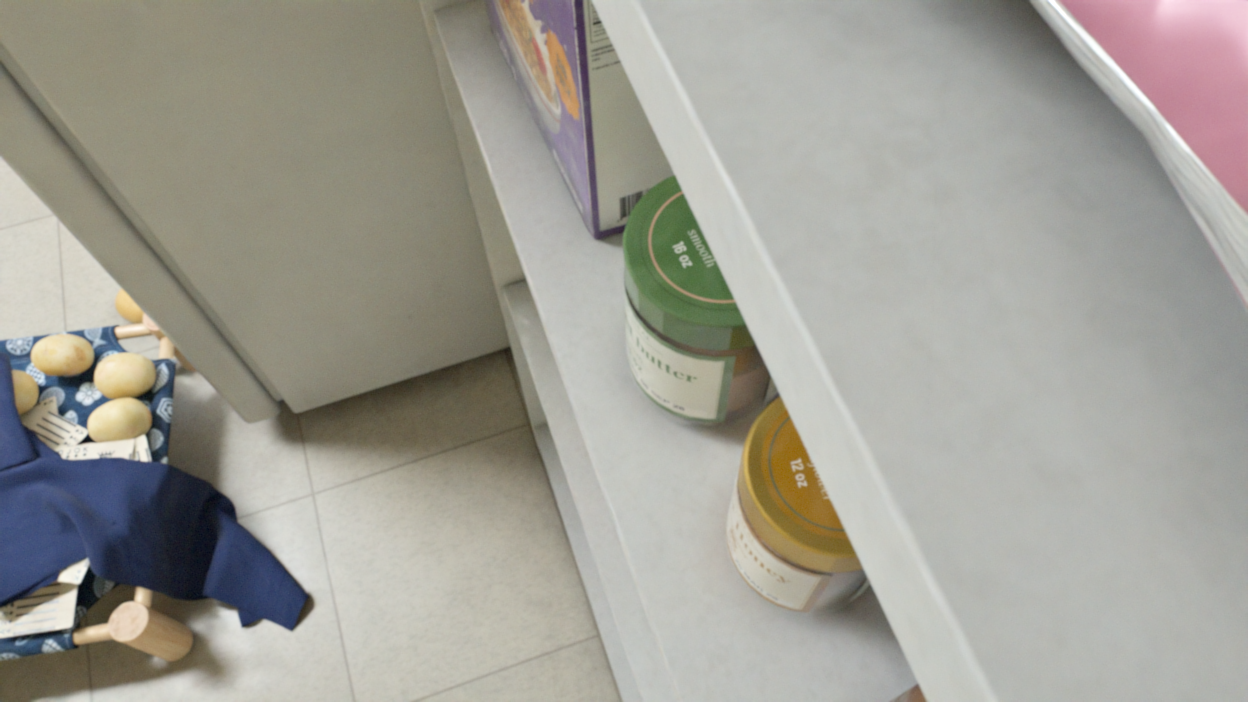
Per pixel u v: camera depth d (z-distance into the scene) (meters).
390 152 0.925
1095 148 0.117
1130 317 0.105
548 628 1.173
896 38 0.126
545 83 0.486
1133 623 0.089
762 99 0.122
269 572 1.197
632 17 0.134
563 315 0.500
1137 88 0.088
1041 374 0.102
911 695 0.307
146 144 0.819
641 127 0.454
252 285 1.025
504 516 1.244
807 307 0.107
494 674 1.148
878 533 0.101
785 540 0.343
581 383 0.481
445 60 0.654
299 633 1.177
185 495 1.196
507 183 0.544
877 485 0.097
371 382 1.278
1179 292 0.106
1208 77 0.082
